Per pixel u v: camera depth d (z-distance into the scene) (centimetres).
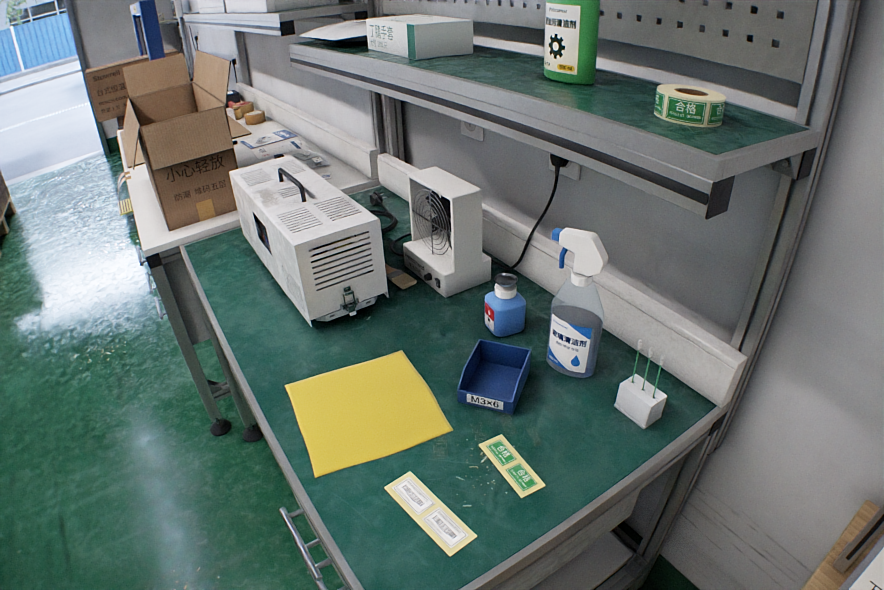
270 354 97.3
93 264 285.8
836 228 63.9
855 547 56.8
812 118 57.8
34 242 318.6
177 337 153.3
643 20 71.9
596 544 119.5
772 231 67.8
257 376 92.3
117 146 489.0
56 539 138.6
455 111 76.8
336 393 88.6
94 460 166.2
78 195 388.2
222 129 136.9
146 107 169.6
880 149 54.8
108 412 186.0
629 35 75.1
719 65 69.6
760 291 74.0
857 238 61.6
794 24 53.9
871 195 58.0
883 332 62.3
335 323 104.9
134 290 259.3
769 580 93.9
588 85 70.1
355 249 97.9
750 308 75.3
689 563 114.4
